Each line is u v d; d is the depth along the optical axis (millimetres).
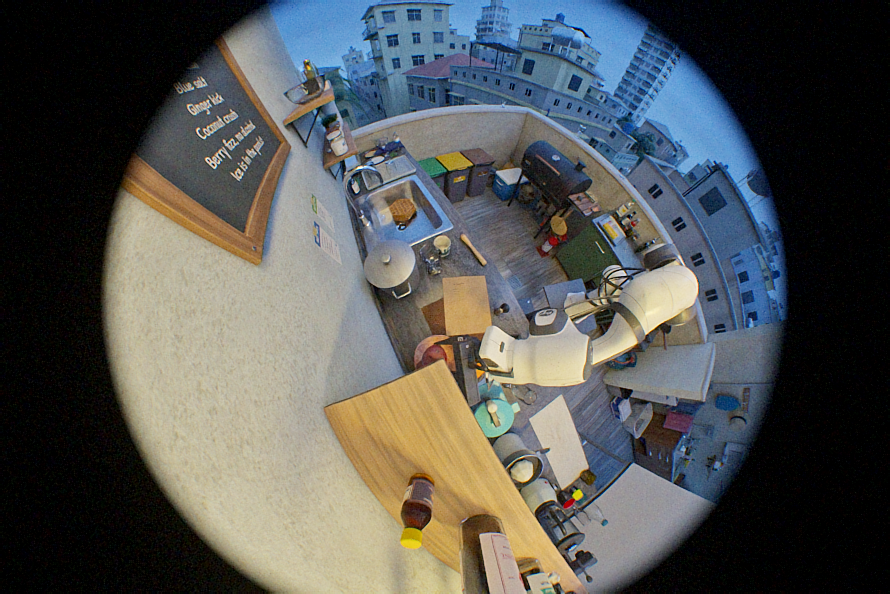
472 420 174
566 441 539
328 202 557
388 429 170
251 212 147
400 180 986
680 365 566
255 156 148
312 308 271
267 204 182
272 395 114
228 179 95
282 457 79
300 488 70
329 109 588
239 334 104
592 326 757
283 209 248
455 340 388
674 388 494
